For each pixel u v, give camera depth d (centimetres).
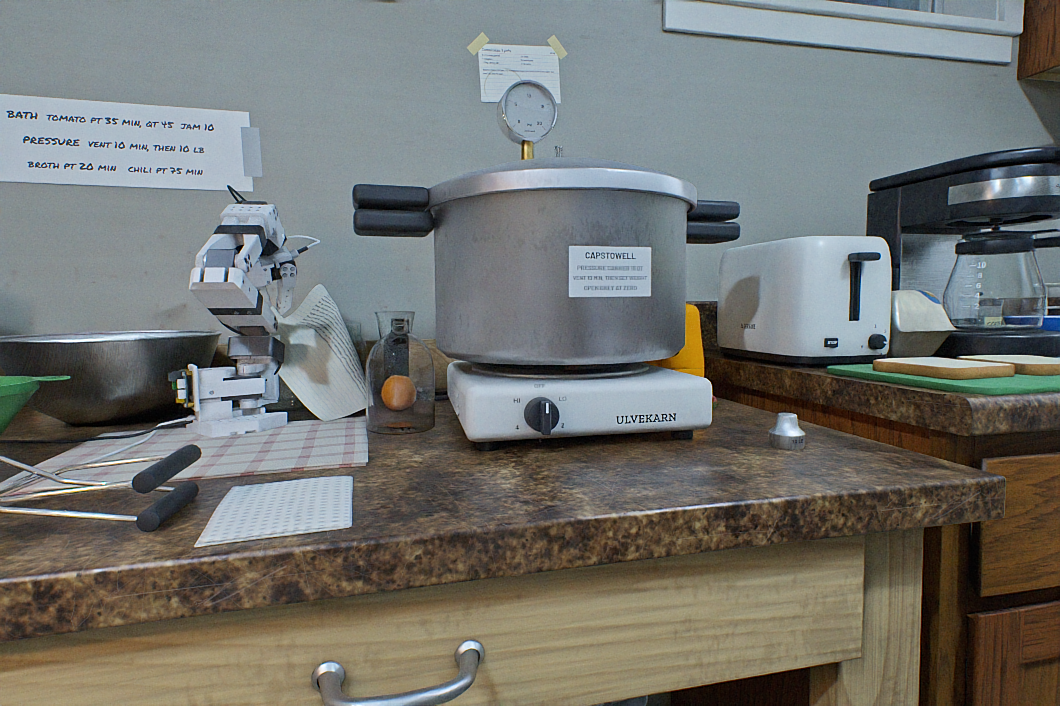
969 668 63.8
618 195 59.1
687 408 62.6
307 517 41.1
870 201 110.3
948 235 107.7
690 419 62.8
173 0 95.2
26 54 91.1
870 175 129.0
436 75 105.7
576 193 58.1
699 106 118.3
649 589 45.5
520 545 40.6
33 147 91.9
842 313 84.1
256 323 72.4
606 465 54.8
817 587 49.2
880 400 68.2
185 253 98.1
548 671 44.0
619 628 45.1
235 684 38.7
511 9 108.0
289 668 39.4
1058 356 91.2
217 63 97.3
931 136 132.1
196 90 96.8
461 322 63.9
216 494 47.6
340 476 51.2
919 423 63.4
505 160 109.7
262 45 98.7
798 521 45.9
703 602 46.7
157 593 35.4
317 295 90.1
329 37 101.0
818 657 49.7
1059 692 66.5
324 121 101.8
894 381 68.7
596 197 58.4
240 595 36.5
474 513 42.6
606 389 60.7
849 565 49.9
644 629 45.6
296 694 39.7
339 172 102.9
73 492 38.5
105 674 36.8
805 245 84.1
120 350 70.9
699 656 47.0
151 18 94.6
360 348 102.6
